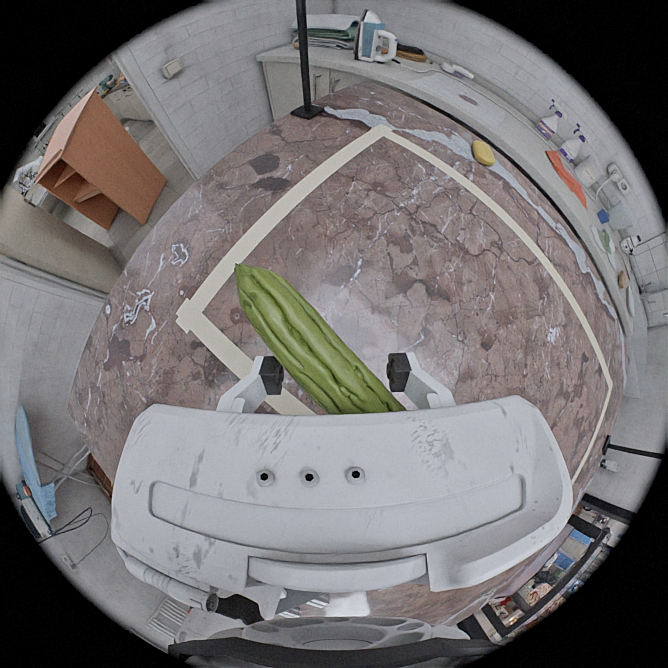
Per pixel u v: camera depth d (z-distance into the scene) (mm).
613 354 328
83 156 457
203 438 78
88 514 716
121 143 695
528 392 321
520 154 358
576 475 293
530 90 248
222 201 354
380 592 275
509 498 51
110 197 855
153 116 429
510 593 388
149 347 327
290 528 55
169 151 1386
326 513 60
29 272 312
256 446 77
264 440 79
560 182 355
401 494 61
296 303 115
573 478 292
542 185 378
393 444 76
